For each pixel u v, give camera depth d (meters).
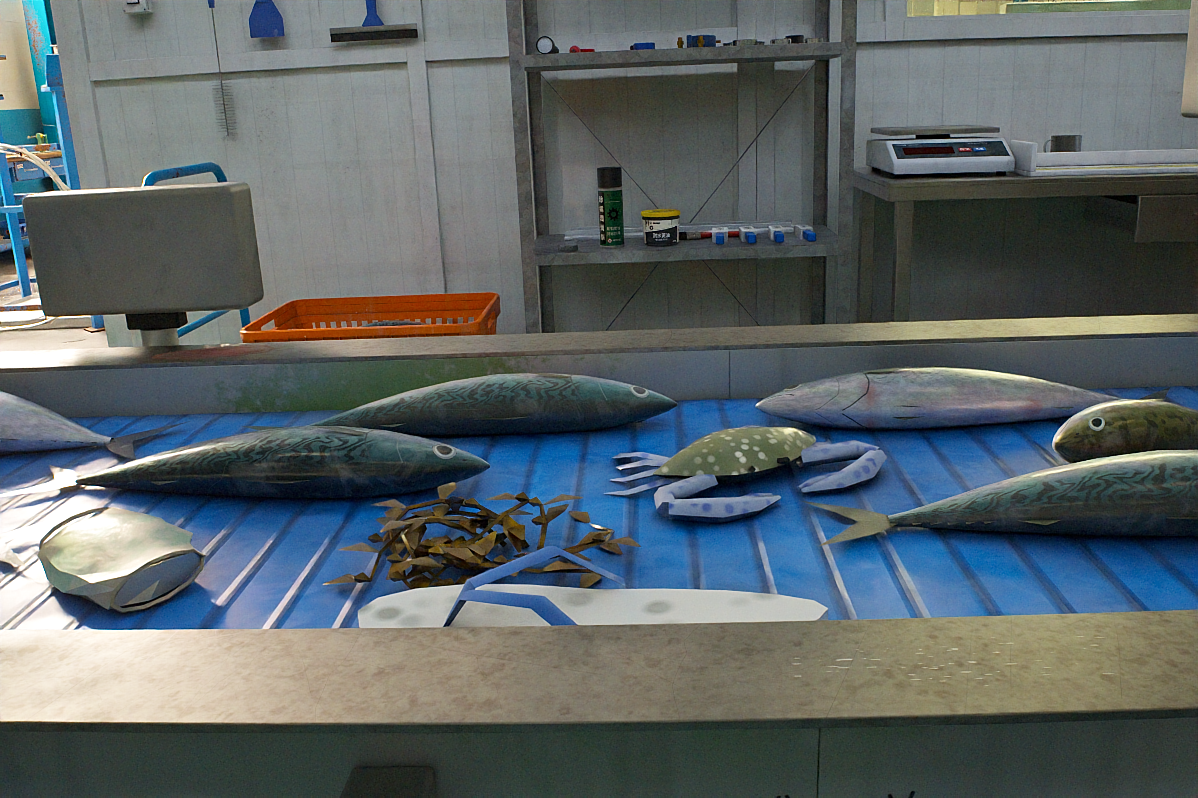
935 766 0.465
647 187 2.960
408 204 3.002
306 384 0.975
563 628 0.452
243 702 0.404
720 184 2.893
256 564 0.645
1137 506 0.609
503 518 0.647
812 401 0.841
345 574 0.626
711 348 0.949
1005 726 0.457
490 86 2.896
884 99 2.863
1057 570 0.590
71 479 0.796
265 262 3.069
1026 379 0.850
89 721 0.394
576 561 0.555
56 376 0.983
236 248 1.036
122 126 2.967
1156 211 2.371
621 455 0.792
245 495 0.749
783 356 0.949
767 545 0.642
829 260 3.000
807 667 0.413
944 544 0.631
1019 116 2.860
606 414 0.861
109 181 3.014
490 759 0.473
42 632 0.464
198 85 2.925
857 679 0.402
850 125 2.462
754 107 2.863
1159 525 0.610
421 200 2.975
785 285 3.027
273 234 3.043
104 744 0.480
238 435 0.771
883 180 2.445
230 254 1.036
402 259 3.050
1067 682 0.392
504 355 0.959
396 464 0.730
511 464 0.805
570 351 0.955
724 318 3.063
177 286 1.048
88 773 0.485
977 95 2.849
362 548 0.623
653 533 0.667
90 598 0.587
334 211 3.016
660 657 0.425
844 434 0.841
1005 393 0.829
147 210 1.026
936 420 0.830
